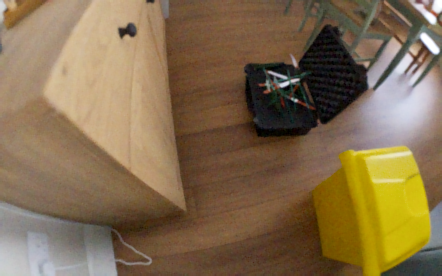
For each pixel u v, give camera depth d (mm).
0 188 204
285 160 957
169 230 804
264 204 861
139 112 380
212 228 813
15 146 140
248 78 1036
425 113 1154
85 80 176
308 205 856
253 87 1009
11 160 156
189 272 726
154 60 699
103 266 626
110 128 230
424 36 1033
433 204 807
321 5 1545
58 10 169
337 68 790
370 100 1163
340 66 762
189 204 859
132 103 341
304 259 746
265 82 1028
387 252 371
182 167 937
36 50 123
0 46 140
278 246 777
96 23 202
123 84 302
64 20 146
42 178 219
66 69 121
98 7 178
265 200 869
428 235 378
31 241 327
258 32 1455
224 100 1119
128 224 807
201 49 1336
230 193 884
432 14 653
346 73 742
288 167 941
